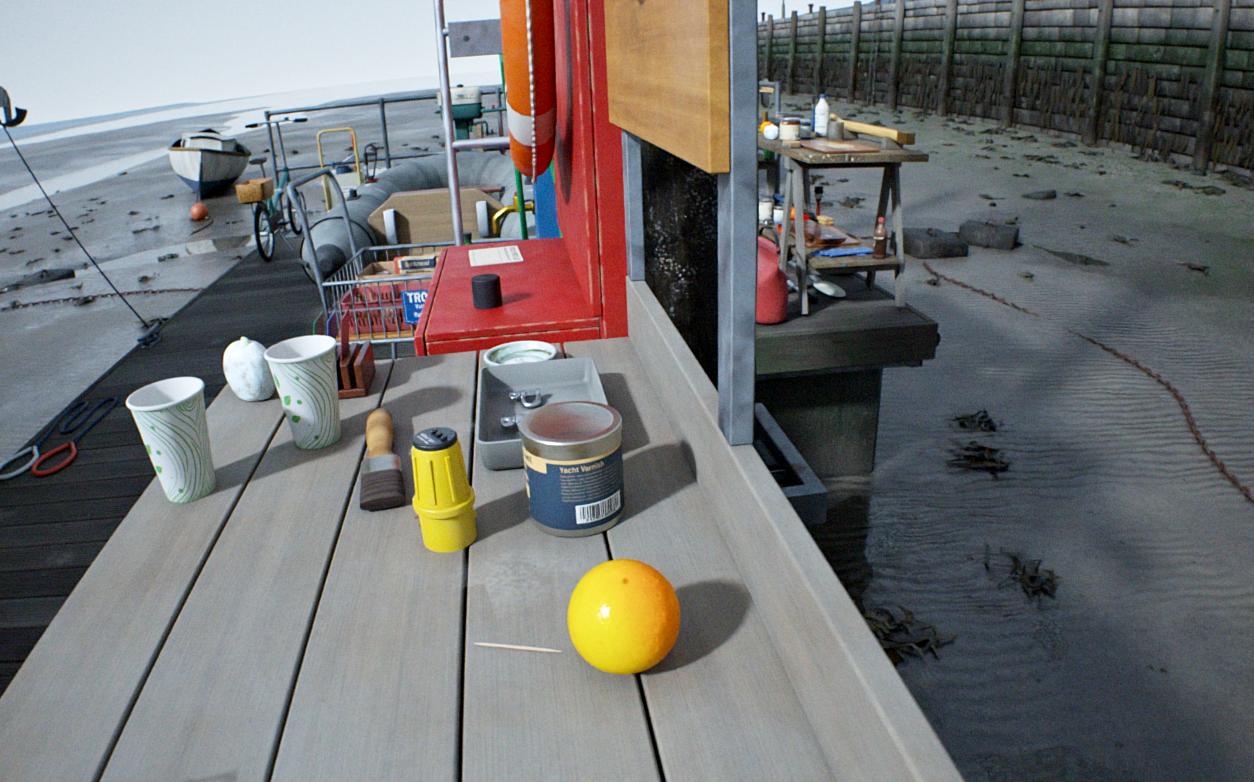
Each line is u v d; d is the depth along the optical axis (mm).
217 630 586
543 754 477
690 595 619
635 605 503
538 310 1359
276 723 498
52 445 2952
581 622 510
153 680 531
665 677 536
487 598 624
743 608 602
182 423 738
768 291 3864
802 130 4329
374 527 723
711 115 543
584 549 684
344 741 485
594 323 1309
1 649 1792
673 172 2248
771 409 4283
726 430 651
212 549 701
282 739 485
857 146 3871
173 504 768
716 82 534
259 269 5626
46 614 1940
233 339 4109
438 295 1475
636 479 792
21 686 514
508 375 999
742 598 613
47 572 2126
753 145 555
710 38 522
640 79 792
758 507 569
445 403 982
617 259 1213
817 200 4896
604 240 1198
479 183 5214
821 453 4440
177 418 733
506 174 4973
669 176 2255
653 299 1033
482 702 519
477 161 5257
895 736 362
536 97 1203
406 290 2784
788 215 4118
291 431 880
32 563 2167
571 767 467
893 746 362
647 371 1032
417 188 5080
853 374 4281
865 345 3898
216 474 826
